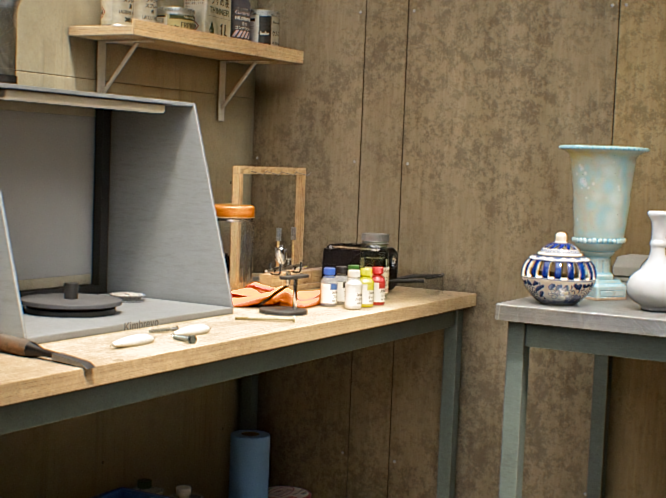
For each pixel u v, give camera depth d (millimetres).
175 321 2084
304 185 2861
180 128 2271
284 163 3019
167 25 2453
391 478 2914
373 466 2936
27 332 1824
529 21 2696
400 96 2857
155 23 2419
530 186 2712
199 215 2259
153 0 2511
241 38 2800
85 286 2318
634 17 2584
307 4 2967
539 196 2703
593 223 2231
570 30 2652
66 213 2288
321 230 2976
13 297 1774
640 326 2000
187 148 2265
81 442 2572
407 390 2883
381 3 2870
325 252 2766
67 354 1647
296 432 3037
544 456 2725
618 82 2606
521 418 2141
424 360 2858
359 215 2924
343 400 2968
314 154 2976
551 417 2713
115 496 2423
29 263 2212
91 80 2519
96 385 1636
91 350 1757
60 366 1615
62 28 2433
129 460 2718
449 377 2767
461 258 2801
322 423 2999
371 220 2909
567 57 2658
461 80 2781
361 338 2362
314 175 2979
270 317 2152
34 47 2368
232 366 1974
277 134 3025
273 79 3023
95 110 2338
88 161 2332
